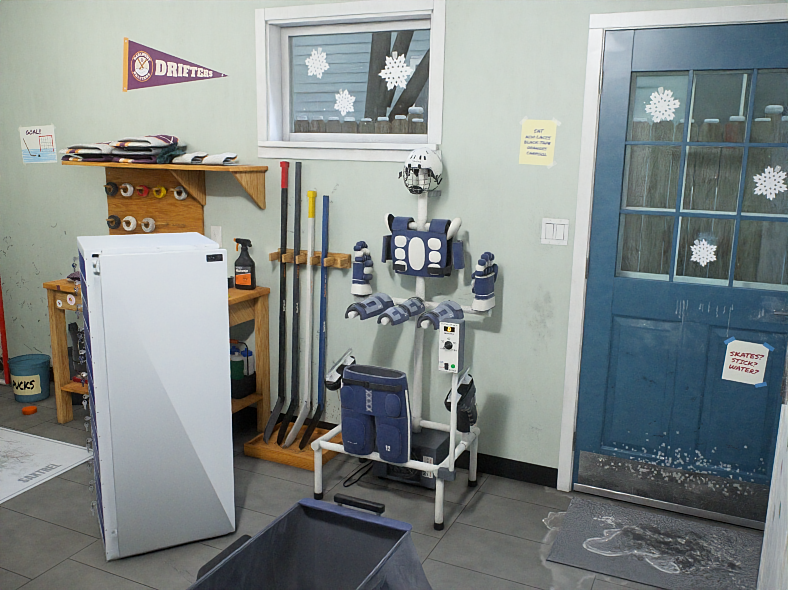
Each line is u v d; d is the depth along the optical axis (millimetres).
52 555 2724
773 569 1912
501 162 3174
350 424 2976
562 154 3056
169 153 3628
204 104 3787
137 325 2546
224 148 3784
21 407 4219
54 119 4261
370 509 2285
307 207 3635
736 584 2614
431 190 3161
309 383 3725
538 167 3109
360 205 3506
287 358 3857
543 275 3185
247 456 3618
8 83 4368
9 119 4420
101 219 4247
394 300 3336
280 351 3755
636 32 2850
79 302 3781
